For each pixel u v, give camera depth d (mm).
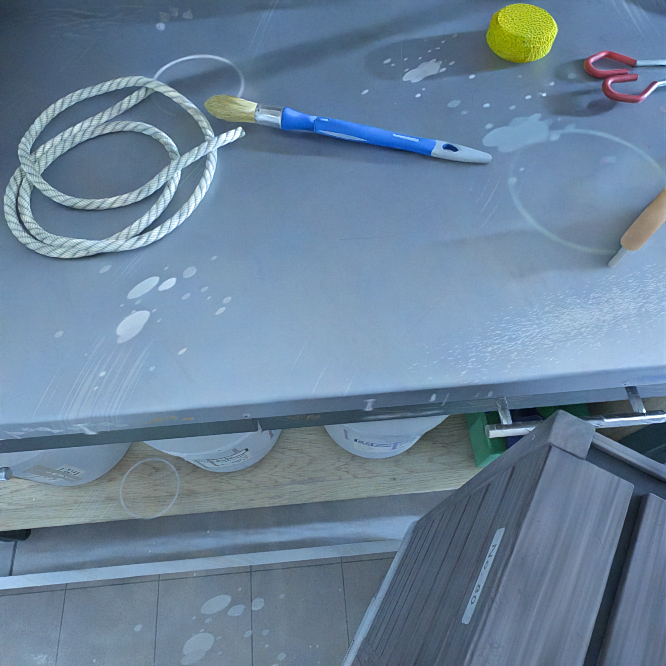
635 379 399
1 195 457
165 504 1006
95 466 970
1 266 422
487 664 314
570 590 332
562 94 518
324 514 1168
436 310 403
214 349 388
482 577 368
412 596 631
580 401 544
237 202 454
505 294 410
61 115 504
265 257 427
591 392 519
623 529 357
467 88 522
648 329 396
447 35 561
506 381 378
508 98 515
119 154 480
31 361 383
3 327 397
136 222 431
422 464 1042
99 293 411
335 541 1142
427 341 391
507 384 383
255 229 440
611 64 539
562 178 466
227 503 1007
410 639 522
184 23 571
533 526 350
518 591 332
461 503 616
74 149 483
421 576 639
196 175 468
